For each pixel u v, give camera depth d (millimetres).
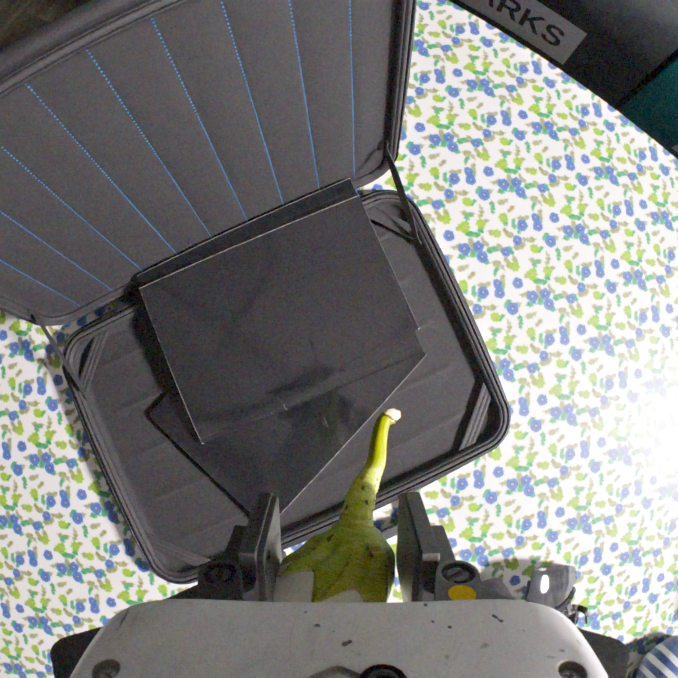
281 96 291
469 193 446
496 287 441
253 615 87
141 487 422
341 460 424
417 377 427
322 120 331
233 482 416
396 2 247
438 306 430
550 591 396
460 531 431
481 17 552
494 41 454
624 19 420
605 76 512
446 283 423
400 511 159
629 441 435
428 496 433
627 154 448
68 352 419
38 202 278
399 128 373
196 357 409
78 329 426
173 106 260
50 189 274
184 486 421
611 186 447
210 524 420
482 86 451
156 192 327
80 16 180
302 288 411
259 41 241
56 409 436
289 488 415
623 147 449
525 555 430
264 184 378
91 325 422
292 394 411
